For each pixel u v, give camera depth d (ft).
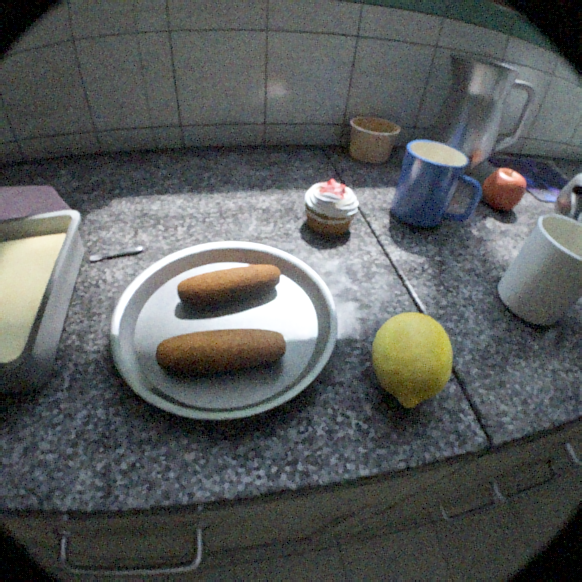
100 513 0.616
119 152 1.815
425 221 1.376
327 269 1.180
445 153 1.360
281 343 0.838
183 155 1.804
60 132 1.674
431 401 0.834
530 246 0.964
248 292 0.996
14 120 1.561
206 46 1.516
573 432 0.979
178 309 0.996
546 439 0.895
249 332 0.833
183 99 1.686
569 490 3.026
